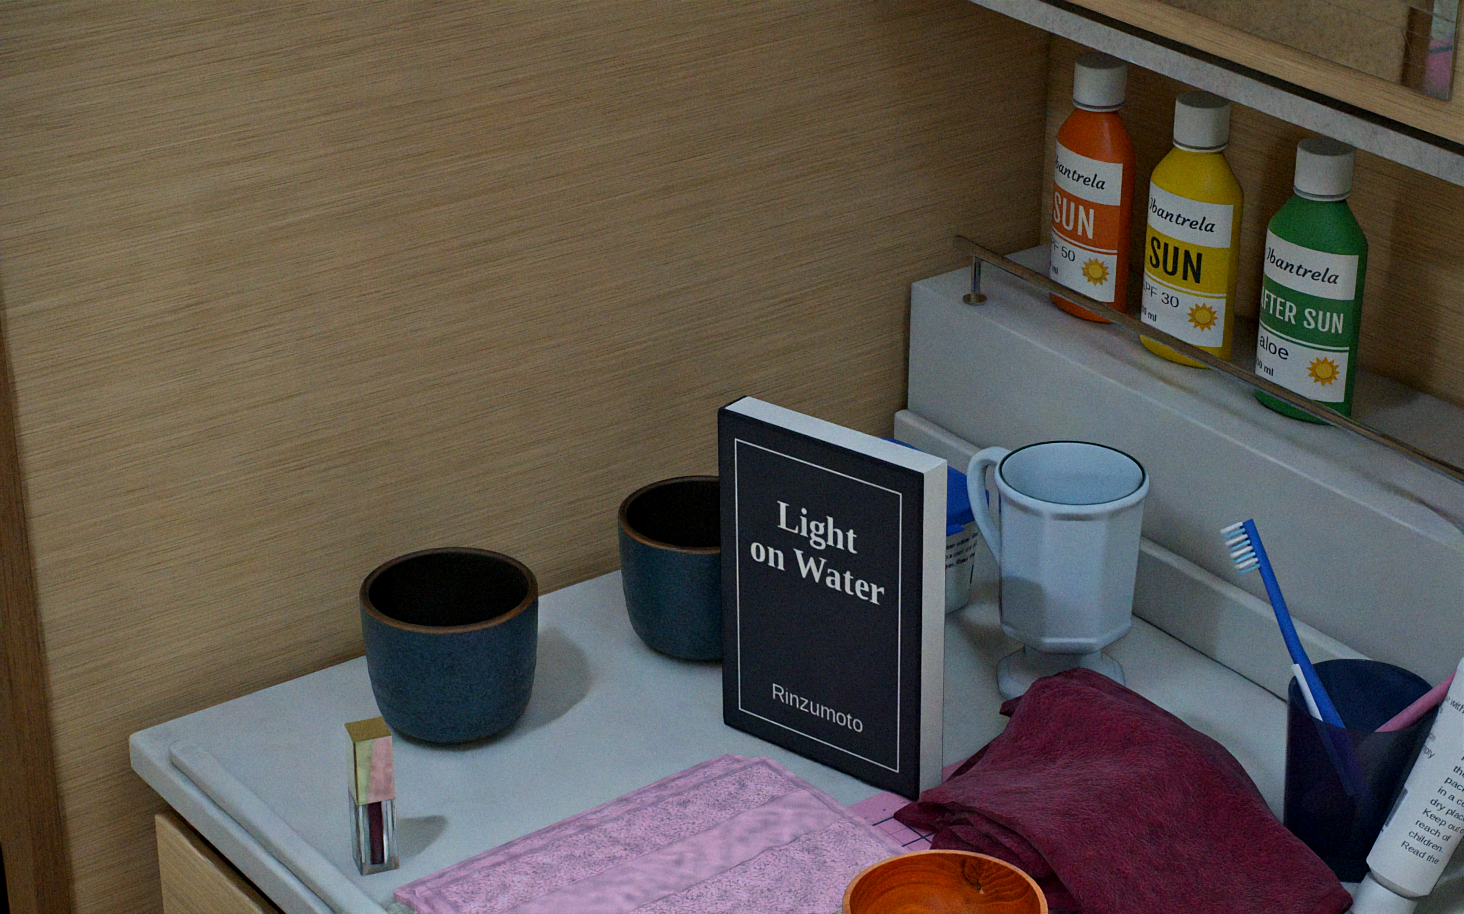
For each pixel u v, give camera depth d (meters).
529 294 1.806
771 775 1.658
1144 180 1.963
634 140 1.812
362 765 1.565
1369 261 1.831
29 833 1.722
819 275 1.945
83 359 1.637
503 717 1.701
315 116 1.670
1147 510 1.839
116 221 1.618
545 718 1.741
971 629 1.840
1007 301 1.941
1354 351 1.757
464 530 1.842
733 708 1.725
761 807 1.625
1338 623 1.730
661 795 1.639
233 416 1.709
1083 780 1.596
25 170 1.575
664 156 1.830
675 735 1.725
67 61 1.567
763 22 1.840
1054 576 1.704
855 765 1.677
